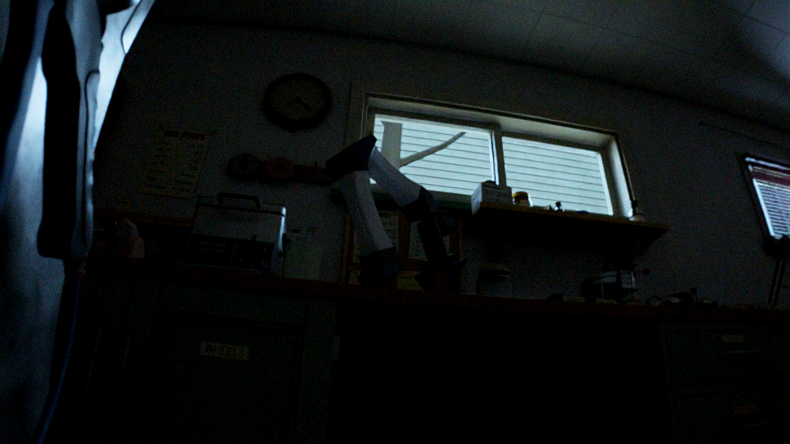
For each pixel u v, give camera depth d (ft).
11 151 0.422
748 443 2.918
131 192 5.241
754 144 7.530
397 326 3.511
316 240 5.339
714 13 5.999
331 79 6.493
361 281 3.697
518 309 3.167
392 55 6.896
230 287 2.953
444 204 5.641
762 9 5.760
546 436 4.544
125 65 6.115
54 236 0.590
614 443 3.524
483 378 4.753
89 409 2.437
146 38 6.407
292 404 2.696
